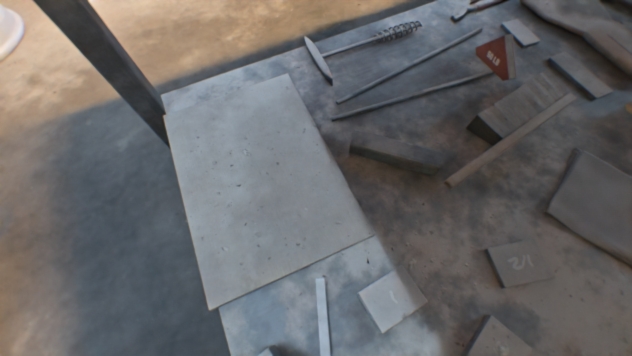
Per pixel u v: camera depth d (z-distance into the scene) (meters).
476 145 0.557
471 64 0.656
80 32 0.437
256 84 0.633
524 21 0.717
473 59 0.663
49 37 1.121
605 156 0.537
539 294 0.433
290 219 0.488
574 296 0.430
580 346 0.401
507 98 0.547
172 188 0.800
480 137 0.559
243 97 0.617
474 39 0.693
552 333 0.410
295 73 0.661
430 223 0.489
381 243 0.476
